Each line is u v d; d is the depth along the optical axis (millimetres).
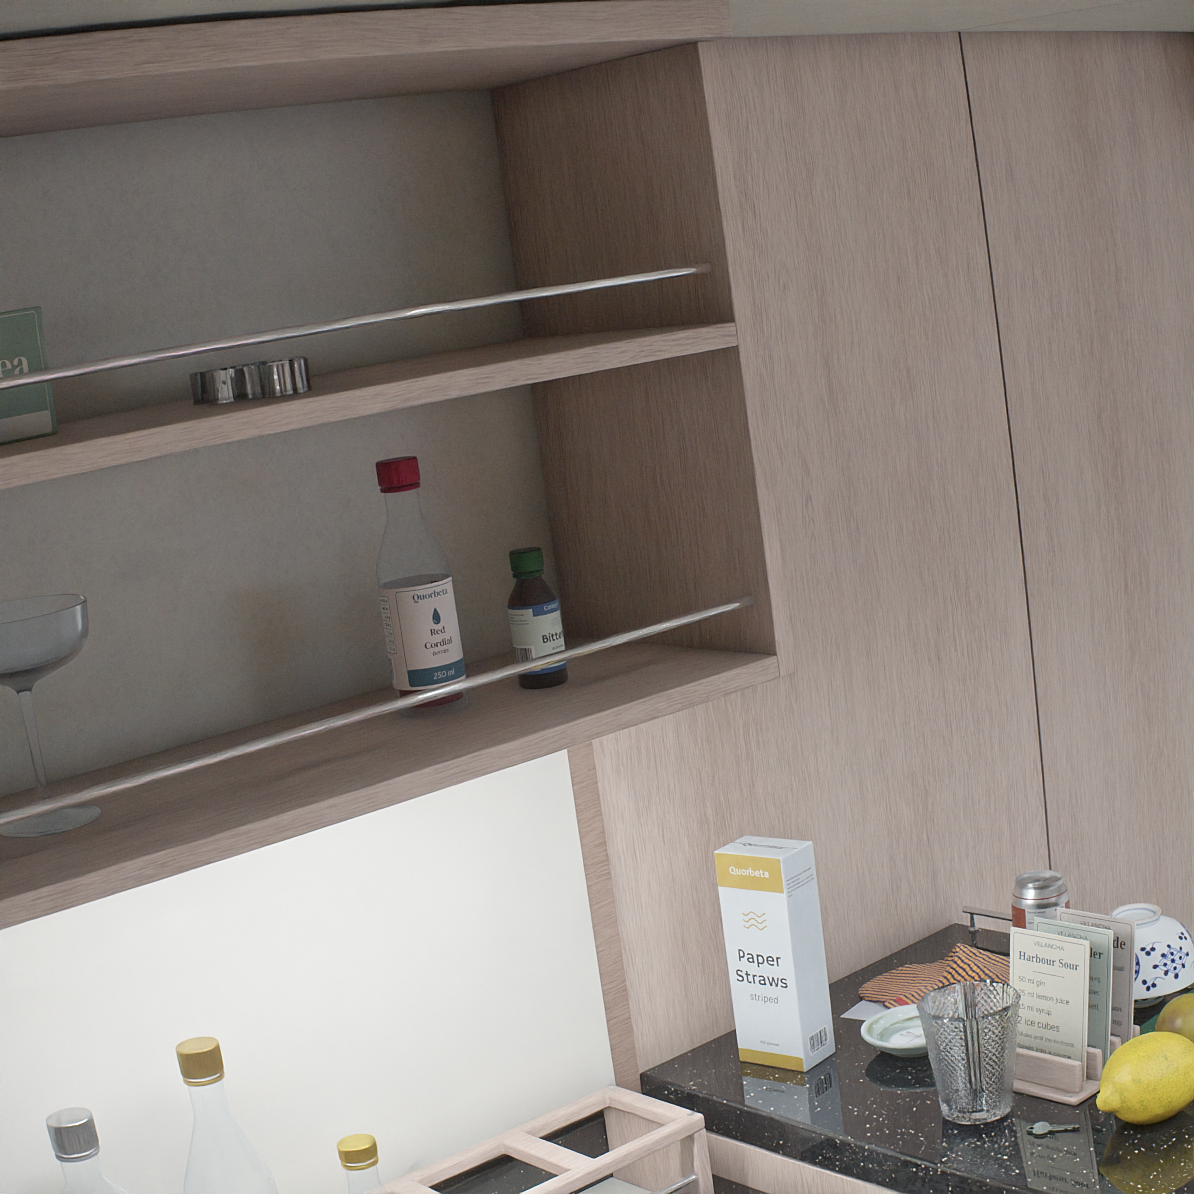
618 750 1830
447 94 1665
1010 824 2193
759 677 1560
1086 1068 1674
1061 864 2256
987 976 1920
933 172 2073
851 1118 1690
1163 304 2345
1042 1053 1680
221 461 1546
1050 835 2240
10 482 1166
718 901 1916
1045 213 2195
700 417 1582
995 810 2175
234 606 1558
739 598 1573
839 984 2005
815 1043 1812
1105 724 2297
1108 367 2276
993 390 2144
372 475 1635
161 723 1521
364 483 1630
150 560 1510
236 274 1547
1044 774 2228
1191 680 2409
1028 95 2172
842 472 2000
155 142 1495
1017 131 2160
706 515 1600
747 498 1561
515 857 1747
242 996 1577
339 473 1615
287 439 1583
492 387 1389
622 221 1602
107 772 1471
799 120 1946
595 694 1522
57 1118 1395
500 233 1706
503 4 1398
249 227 1552
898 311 2044
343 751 1445
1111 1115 1610
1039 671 2213
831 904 2016
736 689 1546
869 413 2022
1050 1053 1698
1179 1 1932
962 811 2139
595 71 1588
